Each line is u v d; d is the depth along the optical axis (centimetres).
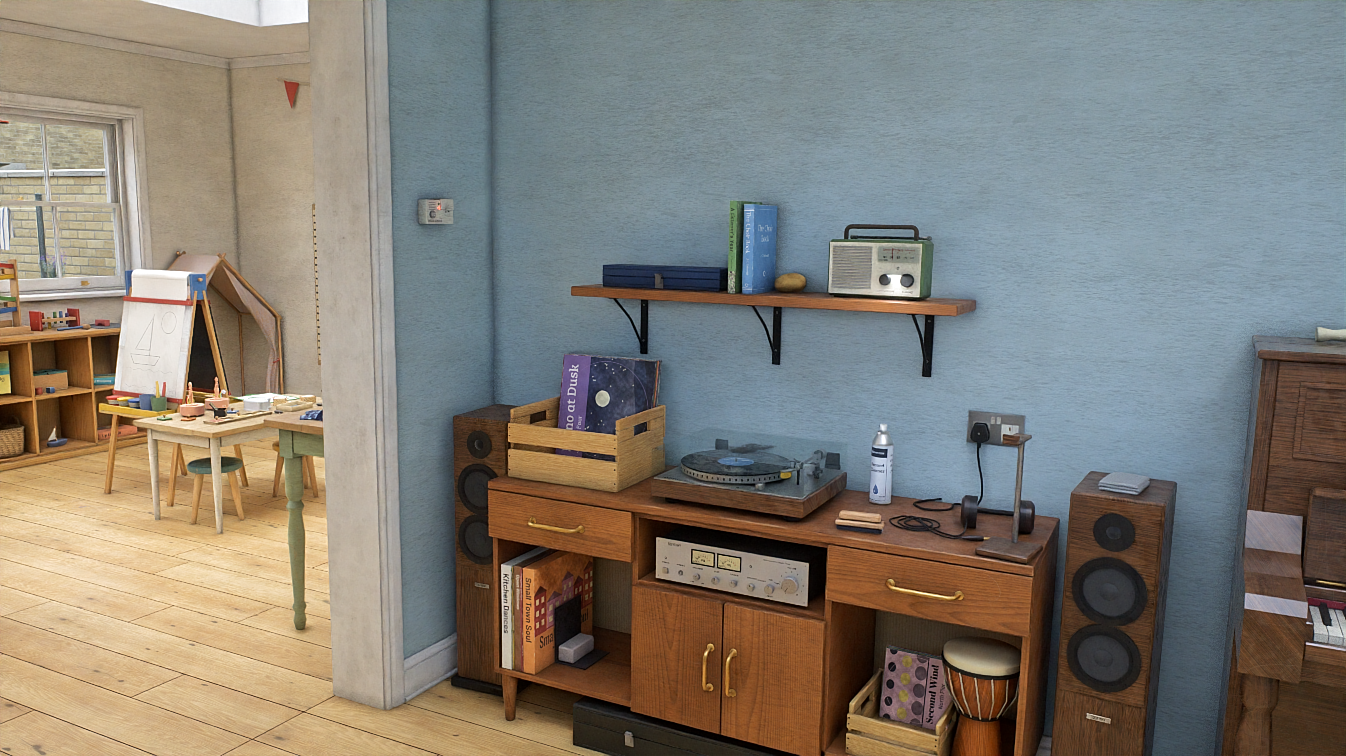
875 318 282.8
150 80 697.5
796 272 291.7
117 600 396.0
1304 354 204.6
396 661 311.2
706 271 286.2
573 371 313.2
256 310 738.3
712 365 307.7
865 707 266.6
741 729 265.0
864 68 275.3
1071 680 240.3
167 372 530.2
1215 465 248.7
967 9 261.4
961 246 269.7
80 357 639.8
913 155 272.3
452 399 327.5
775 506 256.0
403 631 315.9
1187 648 256.9
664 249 310.1
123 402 532.7
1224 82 237.5
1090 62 249.9
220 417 503.4
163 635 363.5
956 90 265.2
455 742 292.2
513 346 340.6
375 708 311.8
